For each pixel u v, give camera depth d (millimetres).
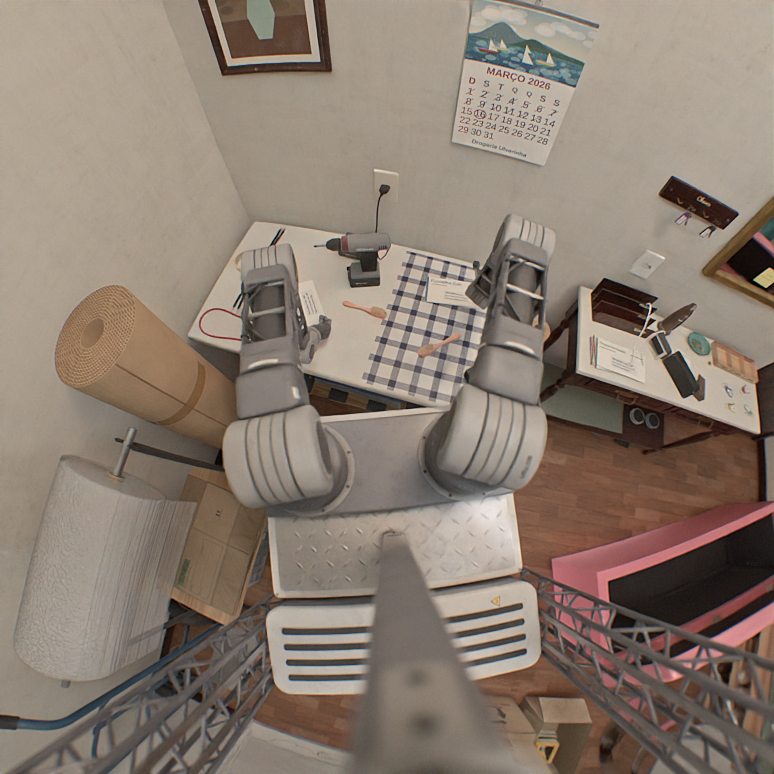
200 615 1228
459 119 733
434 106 723
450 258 1245
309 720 1210
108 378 584
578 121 635
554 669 1318
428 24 520
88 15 354
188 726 199
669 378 1032
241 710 295
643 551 1207
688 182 640
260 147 959
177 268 1018
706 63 379
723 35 319
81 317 614
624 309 1038
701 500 1620
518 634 442
